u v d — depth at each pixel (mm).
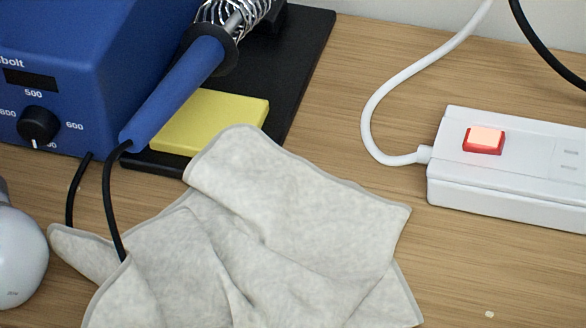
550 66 843
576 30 929
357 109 895
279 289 746
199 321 769
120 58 838
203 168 825
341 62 929
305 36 928
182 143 846
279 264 764
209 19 945
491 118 836
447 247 807
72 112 833
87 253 765
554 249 803
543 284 784
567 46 942
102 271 761
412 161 843
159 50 900
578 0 911
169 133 853
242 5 884
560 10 921
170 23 912
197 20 855
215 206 835
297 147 872
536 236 810
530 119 834
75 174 848
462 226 818
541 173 801
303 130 883
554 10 923
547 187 793
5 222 766
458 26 959
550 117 882
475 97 899
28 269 762
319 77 919
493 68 919
